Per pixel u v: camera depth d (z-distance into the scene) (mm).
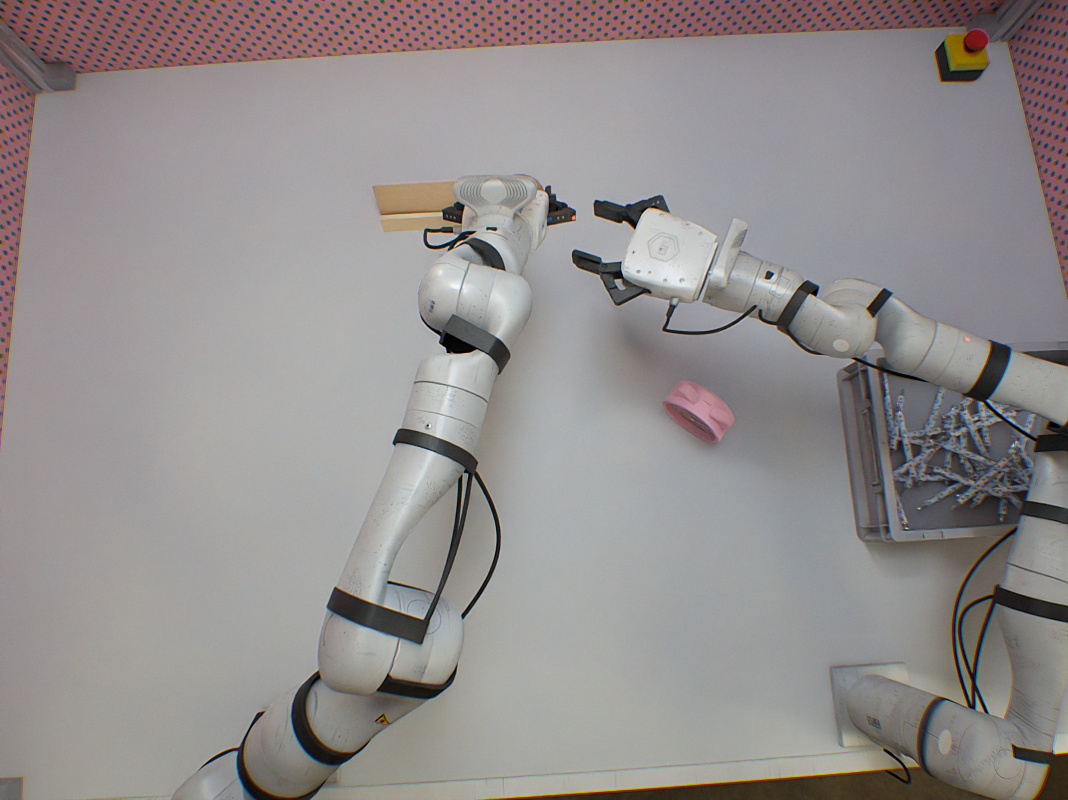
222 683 1137
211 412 1226
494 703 1132
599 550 1180
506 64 1363
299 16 1261
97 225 1296
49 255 1284
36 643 1148
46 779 1106
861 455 1186
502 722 1126
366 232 1293
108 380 1237
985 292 1272
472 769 1112
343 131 1334
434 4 1256
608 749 1118
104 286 1272
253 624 1155
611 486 1201
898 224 1298
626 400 1231
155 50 1317
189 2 1210
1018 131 1338
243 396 1231
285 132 1334
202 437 1217
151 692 1133
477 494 1198
